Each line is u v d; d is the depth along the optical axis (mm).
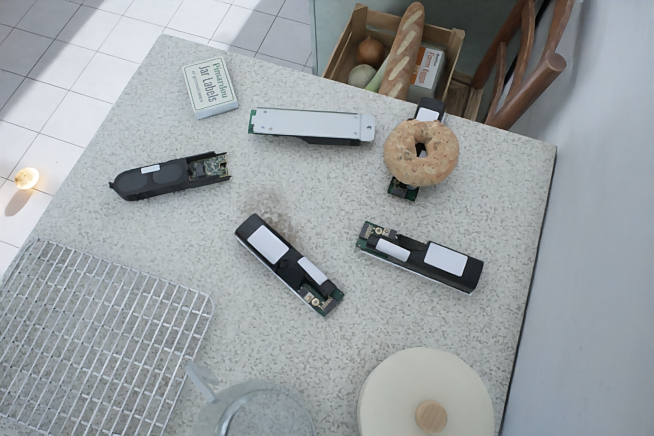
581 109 558
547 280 485
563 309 421
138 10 1858
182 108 625
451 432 340
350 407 476
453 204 562
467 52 1199
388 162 534
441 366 358
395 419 344
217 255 543
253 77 643
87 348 504
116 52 1775
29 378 493
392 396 350
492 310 512
